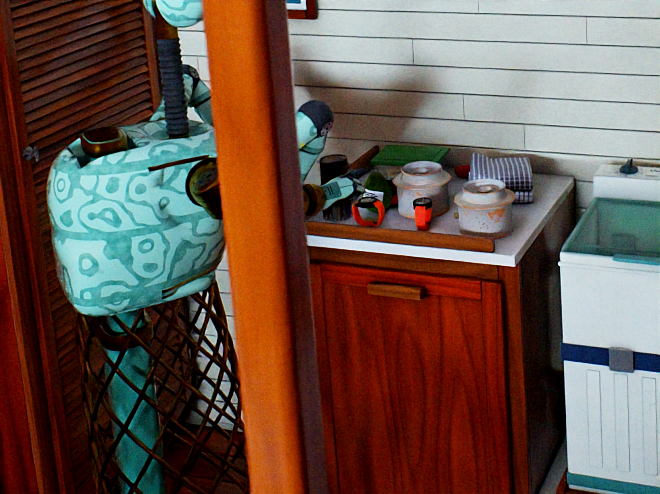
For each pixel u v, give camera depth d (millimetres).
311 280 2563
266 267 856
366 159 2913
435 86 2902
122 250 2099
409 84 2925
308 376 897
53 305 2751
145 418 2242
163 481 2288
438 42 2874
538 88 2811
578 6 2733
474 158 2760
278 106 843
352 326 2559
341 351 2583
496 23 2811
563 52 2770
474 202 2468
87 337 2317
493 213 2458
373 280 2510
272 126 839
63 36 2770
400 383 2549
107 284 2097
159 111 2450
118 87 2968
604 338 2417
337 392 2610
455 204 2678
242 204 852
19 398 2720
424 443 2561
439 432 2542
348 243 2508
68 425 2815
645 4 2678
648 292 2362
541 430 2596
